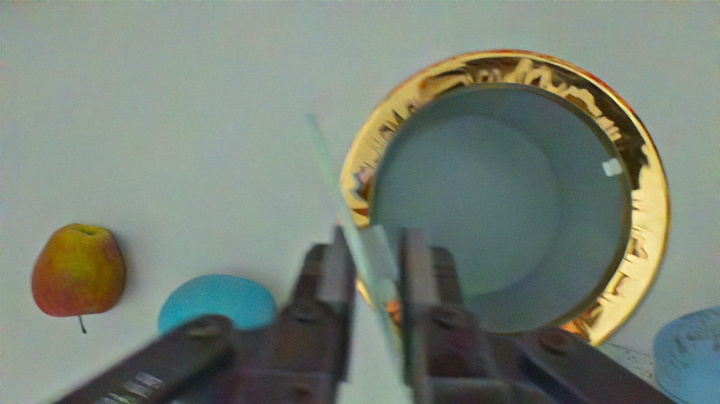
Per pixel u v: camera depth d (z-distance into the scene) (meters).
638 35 0.355
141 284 0.392
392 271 0.224
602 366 0.088
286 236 0.380
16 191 0.404
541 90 0.227
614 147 0.222
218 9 0.388
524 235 0.358
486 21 0.366
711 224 0.348
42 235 0.401
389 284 0.121
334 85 0.377
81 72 0.399
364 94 0.375
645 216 0.217
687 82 0.351
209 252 0.386
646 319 0.352
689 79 0.351
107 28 0.398
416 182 0.366
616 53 0.356
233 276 0.354
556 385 0.085
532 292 0.317
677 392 0.192
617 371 0.086
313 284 0.119
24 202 0.403
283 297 0.379
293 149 0.380
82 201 0.398
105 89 0.397
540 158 0.356
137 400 0.080
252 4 0.385
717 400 0.175
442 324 0.096
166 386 0.083
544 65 0.221
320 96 0.378
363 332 0.373
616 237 0.259
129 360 0.088
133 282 0.392
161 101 0.392
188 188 0.389
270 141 0.382
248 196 0.383
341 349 0.108
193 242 0.388
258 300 0.342
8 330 0.403
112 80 0.397
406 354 0.111
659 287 0.351
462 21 0.368
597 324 0.218
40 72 0.403
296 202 0.379
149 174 0.392
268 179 0.382
